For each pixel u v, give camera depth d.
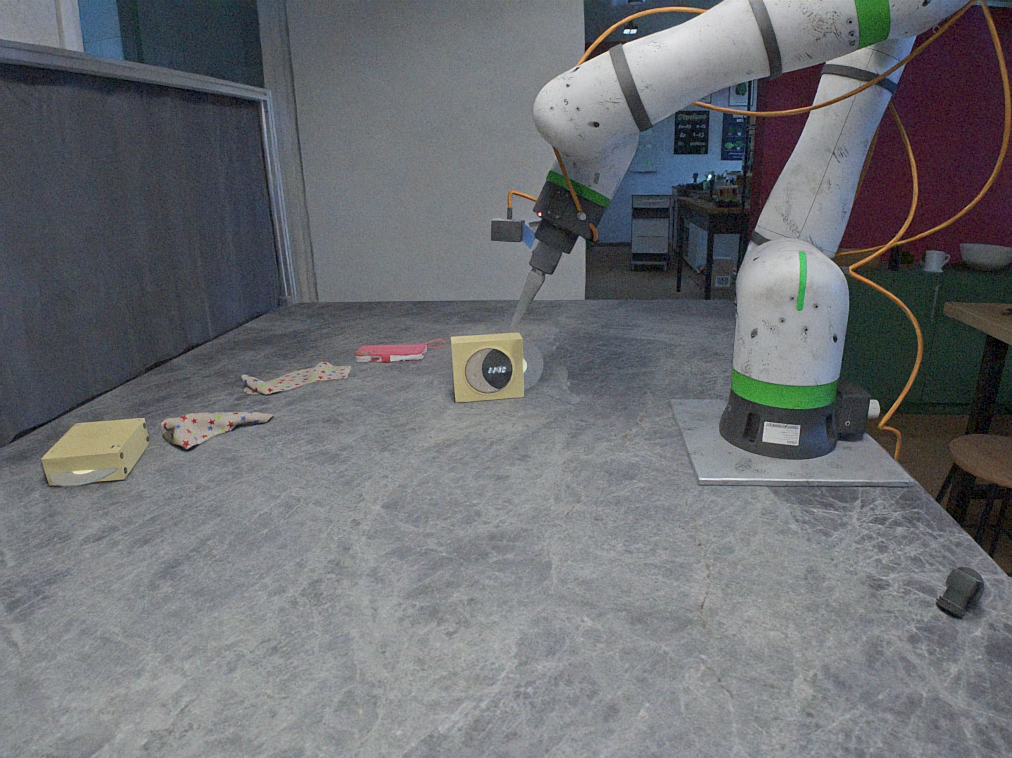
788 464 0.729
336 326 1.510
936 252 2.692
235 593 0.545
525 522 0.649
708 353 1.199
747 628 0.483
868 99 0.756
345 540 0.626
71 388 1.024
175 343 1.312
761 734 0.386
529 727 0.403
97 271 1.075
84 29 3.255
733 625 0.488
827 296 0.679
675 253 8.393
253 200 1.616
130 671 0.451
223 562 0.591
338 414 0.957
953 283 2.612
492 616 0.512
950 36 2.563
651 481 0.723
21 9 0.901
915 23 0.591
